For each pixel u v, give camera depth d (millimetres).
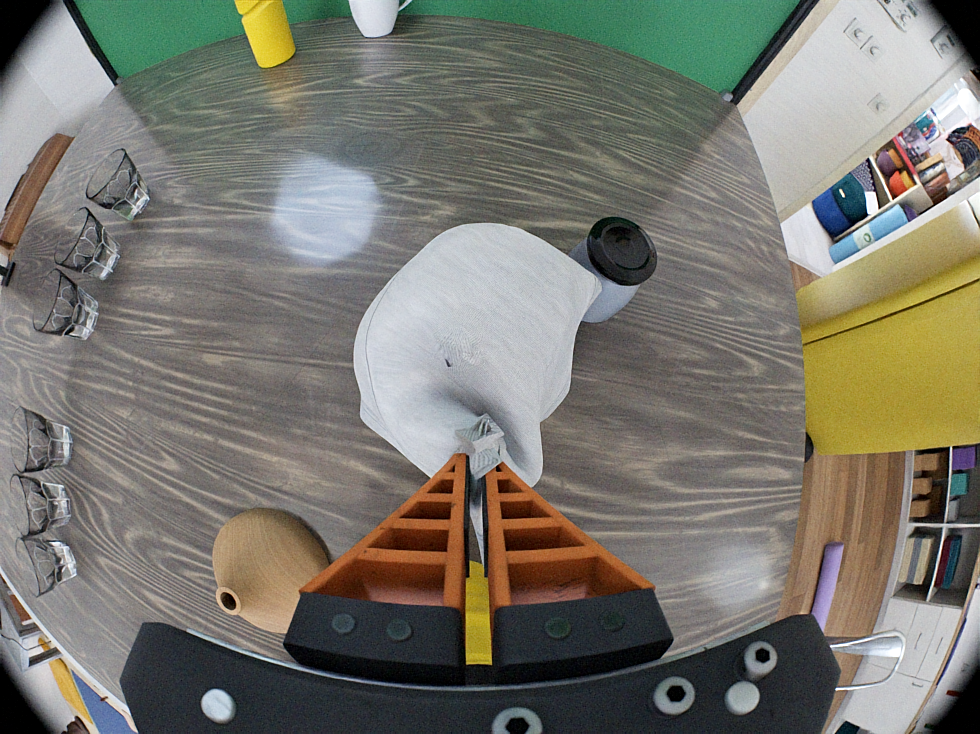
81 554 208
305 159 351
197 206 324
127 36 254
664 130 428
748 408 347
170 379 282
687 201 398
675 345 350
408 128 373
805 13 212
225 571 199
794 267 1499
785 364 368
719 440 335
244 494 273
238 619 242
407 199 351
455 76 405
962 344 340
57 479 221
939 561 760
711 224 396
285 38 349
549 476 309
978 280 238
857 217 1386
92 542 218
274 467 283
